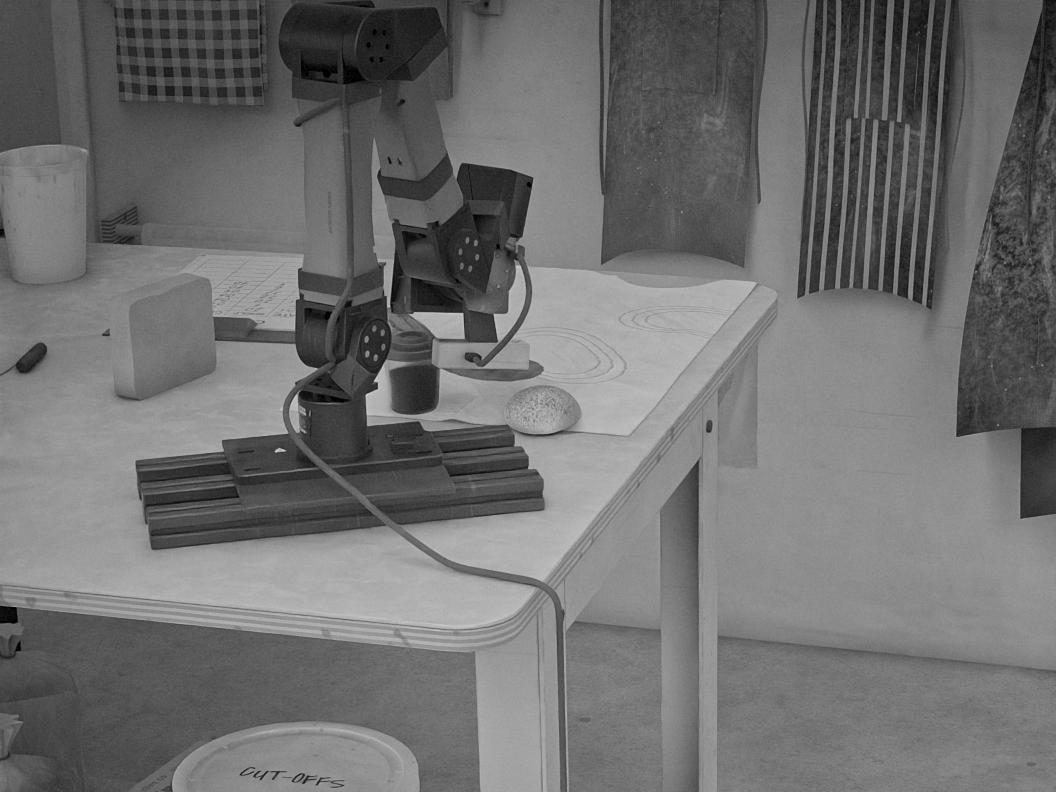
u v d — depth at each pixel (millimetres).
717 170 4024
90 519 2451
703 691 3064
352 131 2340
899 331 4120
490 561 2353
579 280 3133
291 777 2841
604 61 4056
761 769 3974
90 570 2340
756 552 4334
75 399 2762
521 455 2506
